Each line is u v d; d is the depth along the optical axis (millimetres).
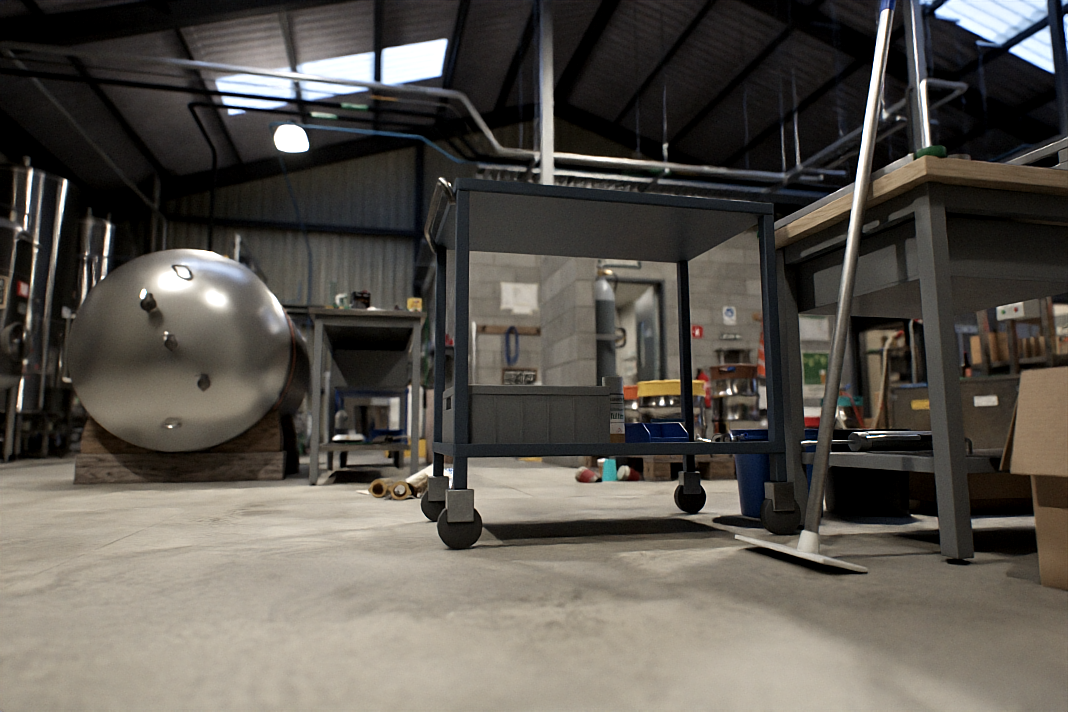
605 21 10676
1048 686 673
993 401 4455
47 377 7263
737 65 10995
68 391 8611
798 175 7804
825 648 794
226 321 3579
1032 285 1521
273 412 3833
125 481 3614
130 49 8113
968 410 4640
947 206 1390
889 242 1535
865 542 1562
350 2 8506
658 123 13285
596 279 5434
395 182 12675
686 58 11187
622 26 10949
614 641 824
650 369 8616
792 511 1685
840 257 1695
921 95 5960
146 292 3436
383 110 7074
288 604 1012
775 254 1893
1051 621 904
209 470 3715
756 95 11578
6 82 7947
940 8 8615
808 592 1074
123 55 6382
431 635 852
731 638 835
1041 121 10156
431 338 11216
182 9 7469
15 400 6539
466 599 1038
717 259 8555
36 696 658
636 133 13764
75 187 7718
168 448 3547
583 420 1725
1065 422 1065
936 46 9418
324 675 712
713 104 11838
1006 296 1643
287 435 4549
